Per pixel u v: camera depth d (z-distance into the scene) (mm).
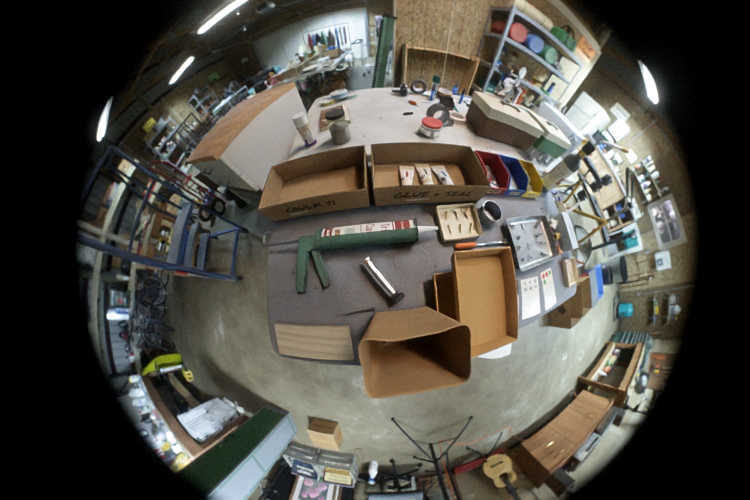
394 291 326
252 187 603
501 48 476
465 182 440
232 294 1019
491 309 296
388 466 481
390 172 447
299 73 1116
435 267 371
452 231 394
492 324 285
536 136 414
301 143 517
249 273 1085
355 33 2291
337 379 858
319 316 338
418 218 408
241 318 958
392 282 363
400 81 1399
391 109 579
